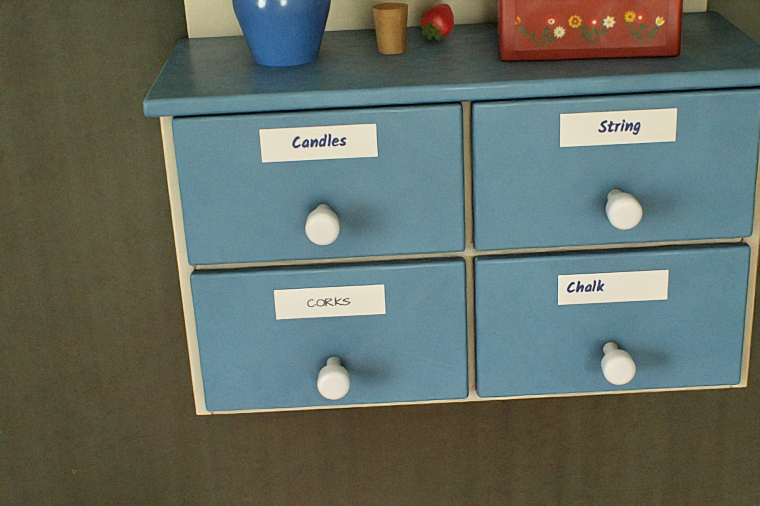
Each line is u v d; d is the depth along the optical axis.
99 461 1.084
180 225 0.815
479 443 1.085
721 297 0.831
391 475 1.097
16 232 0.995
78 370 1.047
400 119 0.776
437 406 1.069
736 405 1.075
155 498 1.101
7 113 0.955
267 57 0.830
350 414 1.070
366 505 1.109
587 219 0.806
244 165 0.786
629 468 1.099
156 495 1.100
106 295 1.019
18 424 1.067
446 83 0.771
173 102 0.769
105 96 0.951
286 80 0.796
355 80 0.788
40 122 0.958
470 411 1.072
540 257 0.818
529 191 0.797
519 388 0.856
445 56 0.835
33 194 0.982
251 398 0.855
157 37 0.933
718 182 0.798
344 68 0.818
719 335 0.843
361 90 0.769
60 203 0.986
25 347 1.037
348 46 0.876
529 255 0.820
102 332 1.033
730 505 1.118
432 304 0.829
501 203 0.800
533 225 0.807
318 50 0.844
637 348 0.846
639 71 0.776
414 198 0.798
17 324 1.028
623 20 0.796
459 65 0.811
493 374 0.851
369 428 1.077
